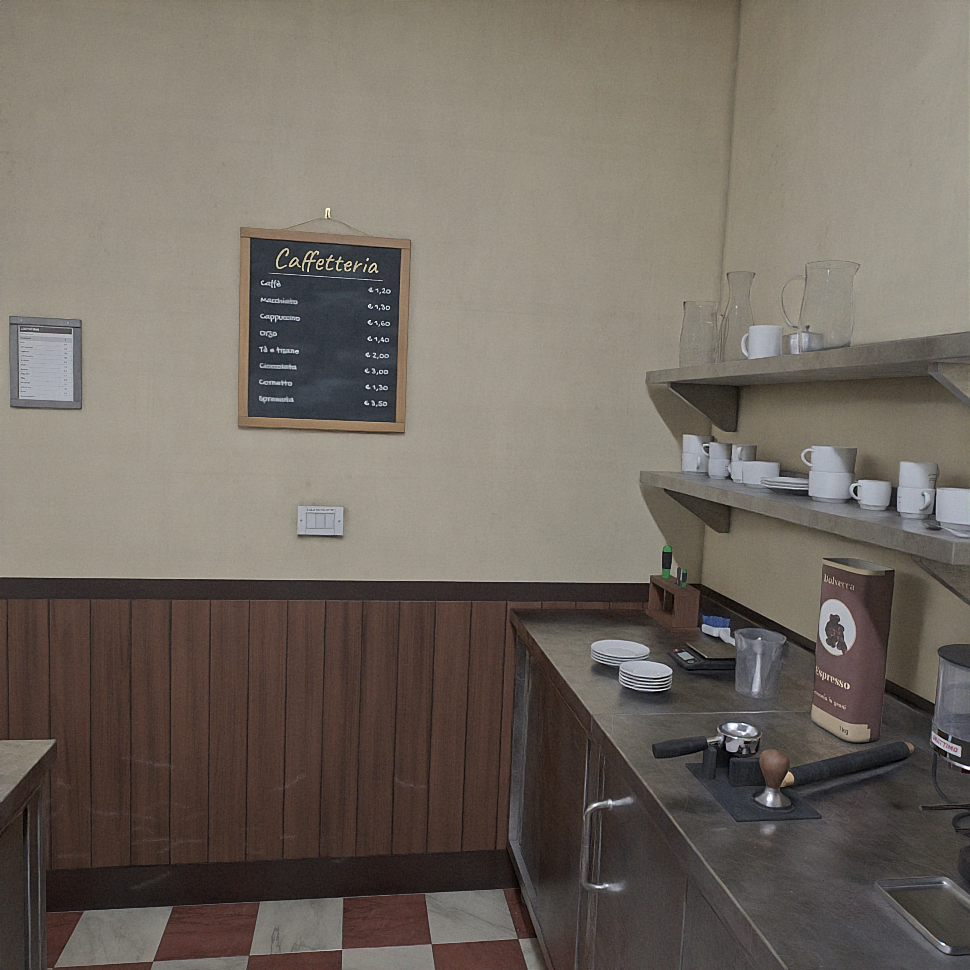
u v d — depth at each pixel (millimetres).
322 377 2397
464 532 2522
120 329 2310
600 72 2447
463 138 2404
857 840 1210
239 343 2346
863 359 1431
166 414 2352
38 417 2299
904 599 1681
